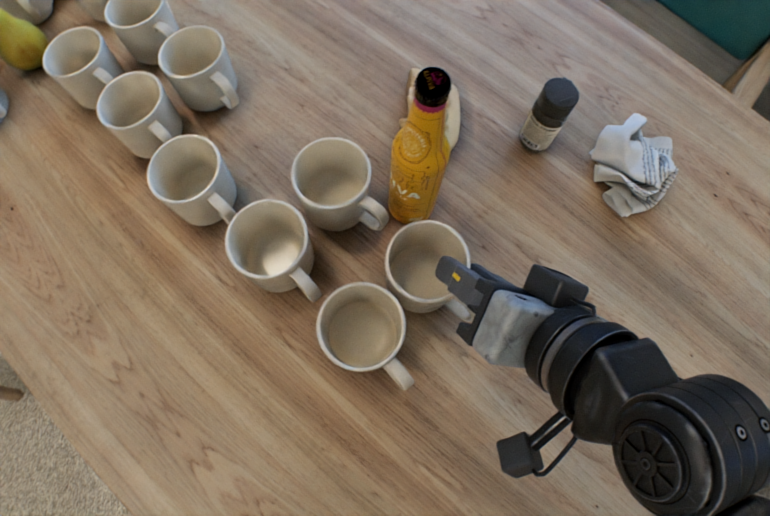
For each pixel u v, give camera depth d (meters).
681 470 0.183
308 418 0.464
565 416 0.275
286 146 0.554
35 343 0.478
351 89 0.579
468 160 0.552
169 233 0.519
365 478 0.448
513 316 0.286
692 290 0.509
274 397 0.469
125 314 0.491
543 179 0.547
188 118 0.565
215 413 0.463
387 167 0.547
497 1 0.632
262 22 0.612
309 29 0.609
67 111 0.568
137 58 0.566
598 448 0.458
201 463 0.448
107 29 0.610
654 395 0.209
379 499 0.442
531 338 0.296
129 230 0.520
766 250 0.527
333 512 0.437
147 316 0.491
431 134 0.359
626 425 0.218
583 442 0.460
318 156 0.484
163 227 0.521
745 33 0.784
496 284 0.318
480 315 0.313
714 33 0.826
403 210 0.486
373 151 0.553
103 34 0.608
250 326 0.490
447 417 0.466
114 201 0.530
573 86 0.469
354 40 0.604
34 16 0.569
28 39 0.539
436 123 0.347
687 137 0.572
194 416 0.461
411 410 0.468
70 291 0.497
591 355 0.259
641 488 0.205
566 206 0.537
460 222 0.528
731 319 0.500
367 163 0.453
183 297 0.498
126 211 0.527
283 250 0.505
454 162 0.551
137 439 0.452
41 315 0.488
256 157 0.549
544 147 0.540
